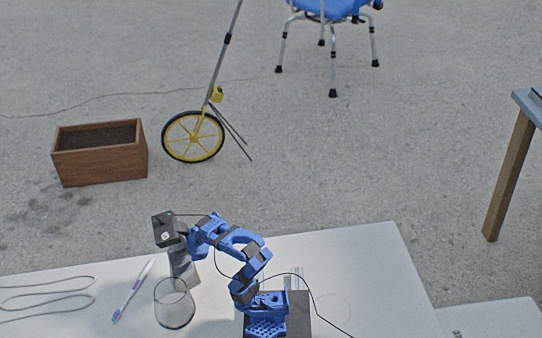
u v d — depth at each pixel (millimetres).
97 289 1320
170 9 4151
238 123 3041
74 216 2542
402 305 1255
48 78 3460
